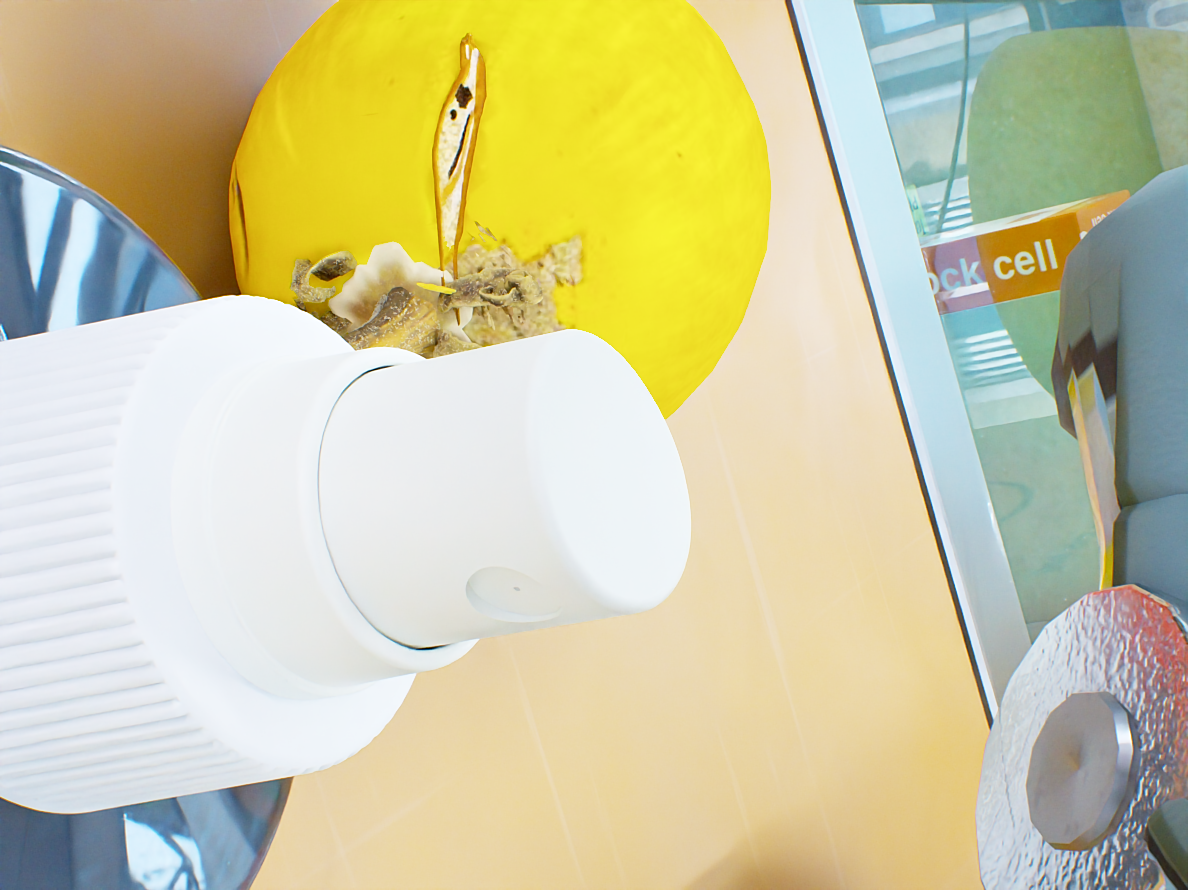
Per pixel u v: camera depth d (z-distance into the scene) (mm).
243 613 144
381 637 144
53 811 159
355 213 309
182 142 340
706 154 316
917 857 459
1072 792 111
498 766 371
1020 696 117
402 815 353
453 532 137
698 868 406
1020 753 116
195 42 345
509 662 377
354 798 346
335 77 313
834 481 458
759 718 426
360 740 155
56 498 145
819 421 457
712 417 430
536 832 375
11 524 146
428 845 356
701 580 419
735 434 435
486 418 137
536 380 136
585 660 391
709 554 423
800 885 428
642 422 145
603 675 394
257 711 148
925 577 478
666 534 143
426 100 306
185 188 339
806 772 435
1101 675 112
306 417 143
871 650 458
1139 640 110
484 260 305
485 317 308
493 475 136
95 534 143
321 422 143
